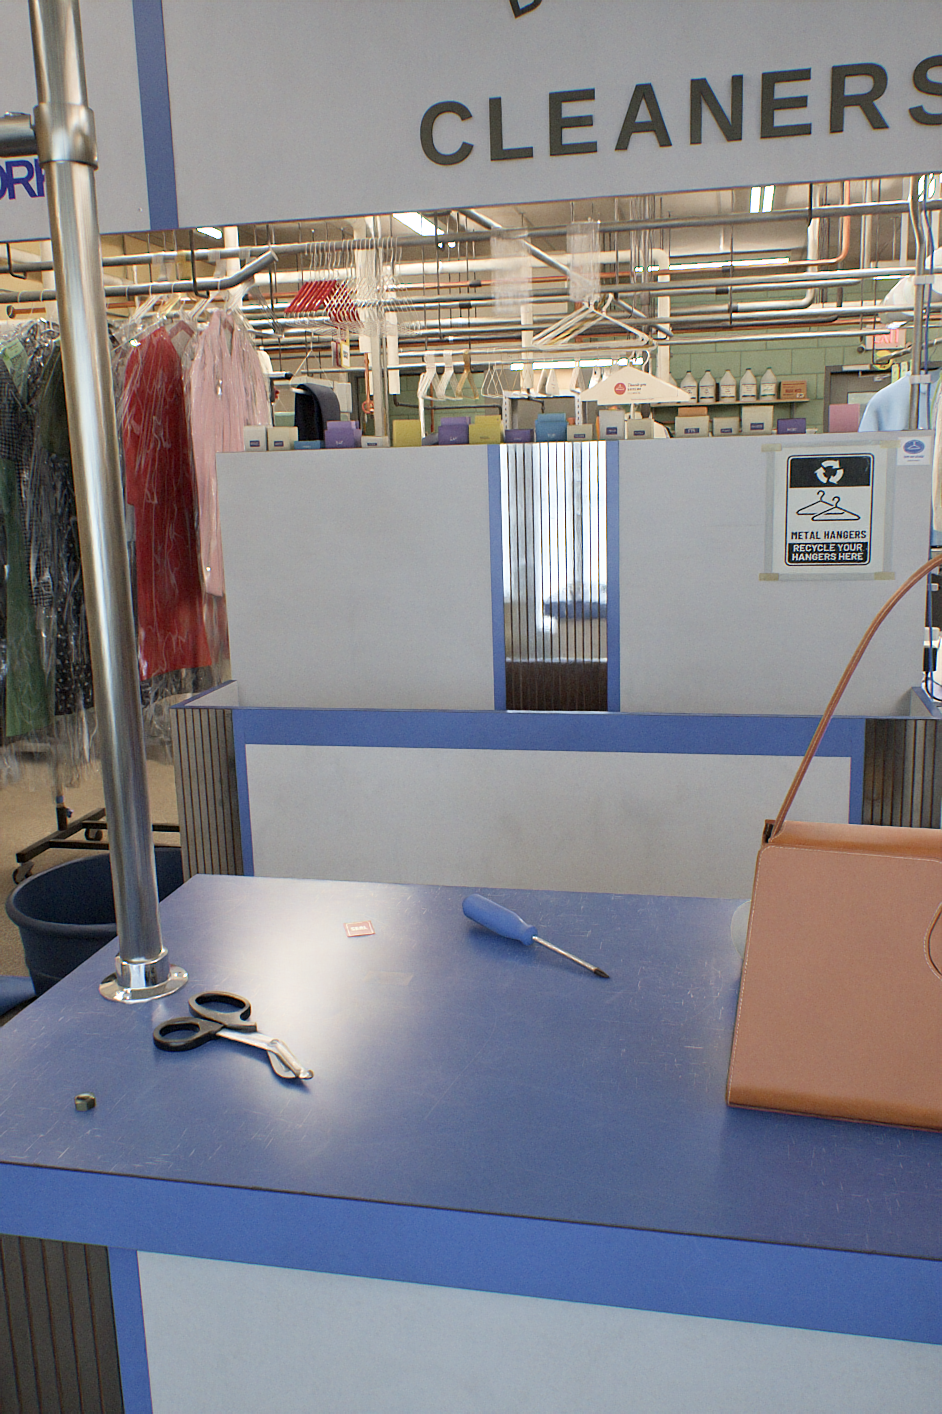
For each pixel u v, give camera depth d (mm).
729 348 10964
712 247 9060
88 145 947
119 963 1080
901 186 7113
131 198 2732
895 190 7220
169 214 2719
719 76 2431
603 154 2506
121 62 2674
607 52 2465
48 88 931
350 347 7630
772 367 10922
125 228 2750
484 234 3202
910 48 2351
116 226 2753
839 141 2410
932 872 819
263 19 2592
